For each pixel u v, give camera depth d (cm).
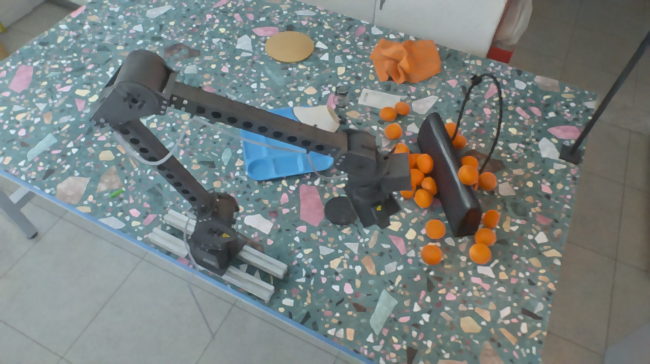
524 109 155.8
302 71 165.1
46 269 192.7
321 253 121.3
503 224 128.0
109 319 180.6
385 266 119.4
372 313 111.8
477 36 184.3
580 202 219.3
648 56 287.8
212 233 103.5
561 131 149.9
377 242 123.7
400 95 158.6
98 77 160.8
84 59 166.5
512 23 196.9
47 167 136.5
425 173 138.2
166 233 120.5
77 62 165.4
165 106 73.9
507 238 125.3
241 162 139.3
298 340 177.2
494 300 114.5
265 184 134.5
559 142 147.0
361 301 113.6
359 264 119.6
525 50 288.8
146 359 171.8
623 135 246.4
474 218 121.4
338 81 162.3
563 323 183.5
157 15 183.7
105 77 160.9
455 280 117.5
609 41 296.3
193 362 171.5
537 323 111.2
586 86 269.5
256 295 113.5
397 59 165.3
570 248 204.1
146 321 180.4
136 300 185.4
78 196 130.5
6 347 173.3
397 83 162.3
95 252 197.9
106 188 132.4
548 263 121.0
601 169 231.8
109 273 192.2
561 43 293.9
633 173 230.7
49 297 185.4
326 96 157.5
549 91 161.5
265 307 112.9
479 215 120.2
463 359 105.7
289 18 184.4
